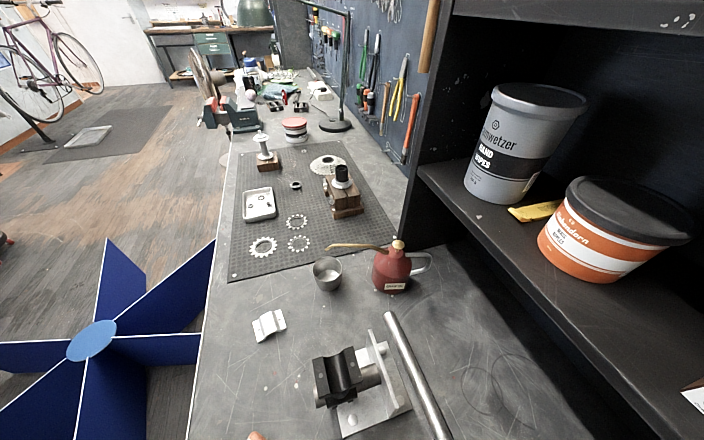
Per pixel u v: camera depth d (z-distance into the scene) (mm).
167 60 4677
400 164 823
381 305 478
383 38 762
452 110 348
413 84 652
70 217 1881
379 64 825
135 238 1720
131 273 1341
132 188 2166
